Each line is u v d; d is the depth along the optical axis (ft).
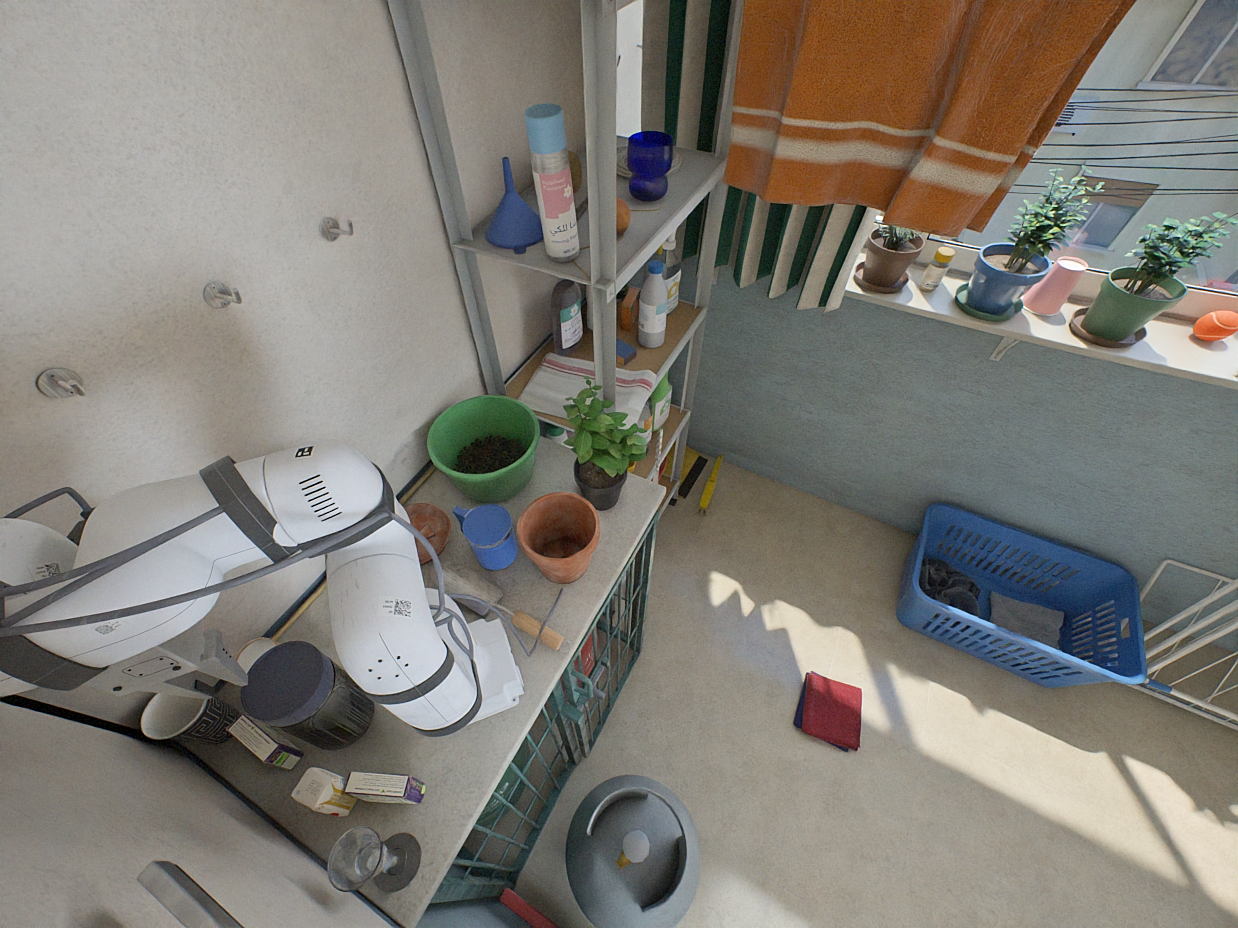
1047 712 5.406
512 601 3.098
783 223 4.113
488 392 3.997
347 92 2.257
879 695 5.530
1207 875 4.627
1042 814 4.879
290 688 2.189
